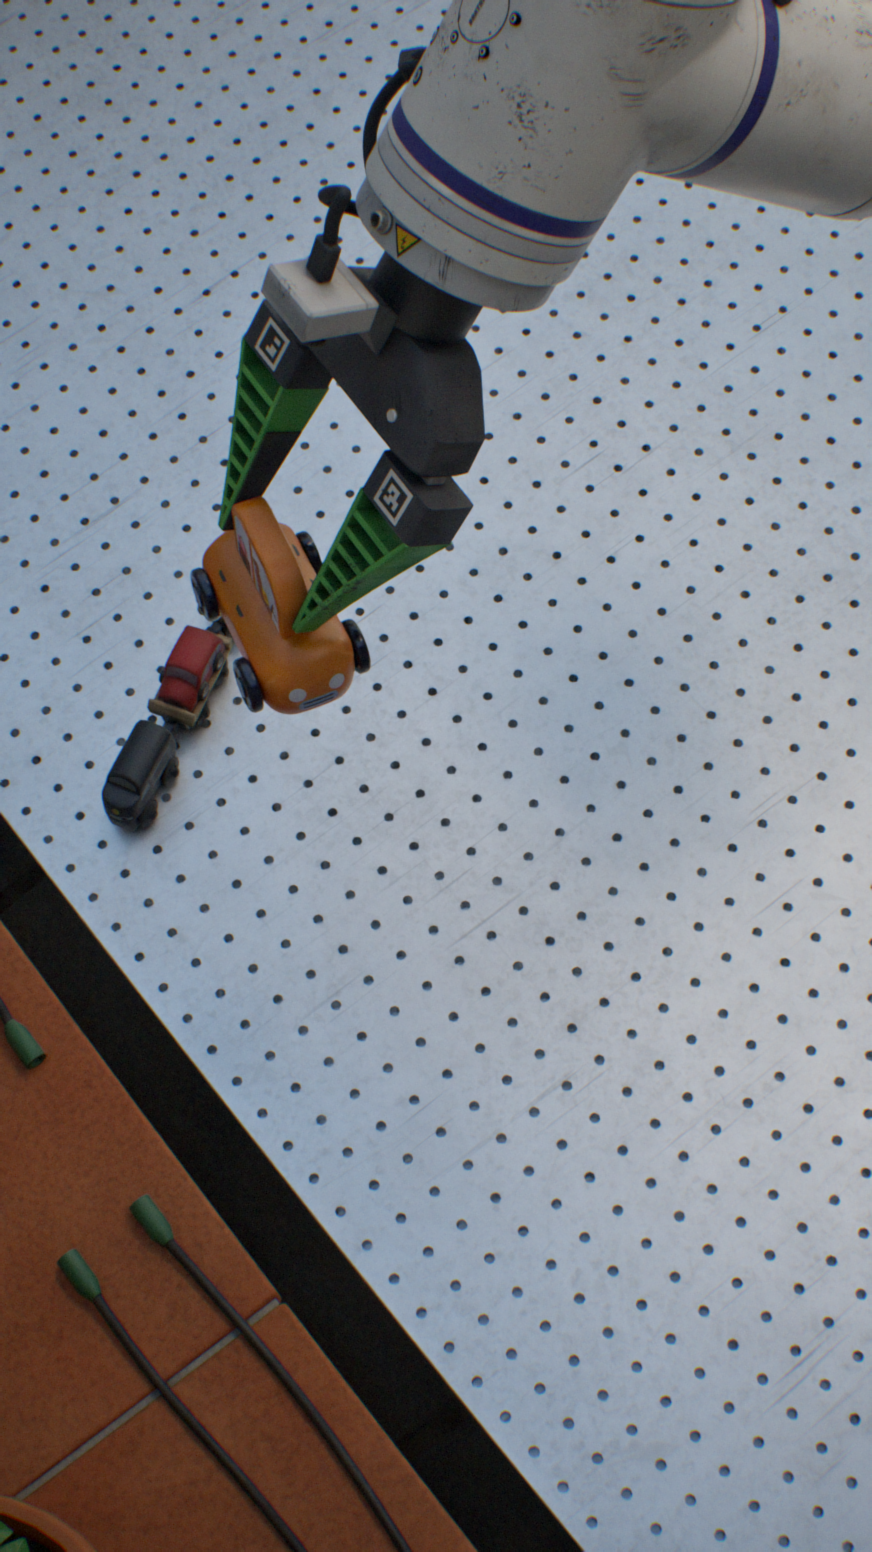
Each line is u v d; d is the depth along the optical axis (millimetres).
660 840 1278
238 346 1443
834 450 1383
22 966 1194
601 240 1463
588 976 1246
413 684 1330
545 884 1271
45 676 1348
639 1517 1120
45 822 1306
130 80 1551
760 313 1431
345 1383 1091
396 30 1556
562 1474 1132
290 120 1525
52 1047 1173
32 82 1557
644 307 1438
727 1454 1131
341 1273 1909
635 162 825
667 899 1275
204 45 1561
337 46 1552
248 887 1281
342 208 825
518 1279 1177
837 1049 1220
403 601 1355
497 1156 1206
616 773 1298
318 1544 1057
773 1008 1232
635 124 800
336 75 1540
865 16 858
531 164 801
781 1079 1227
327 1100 1225
